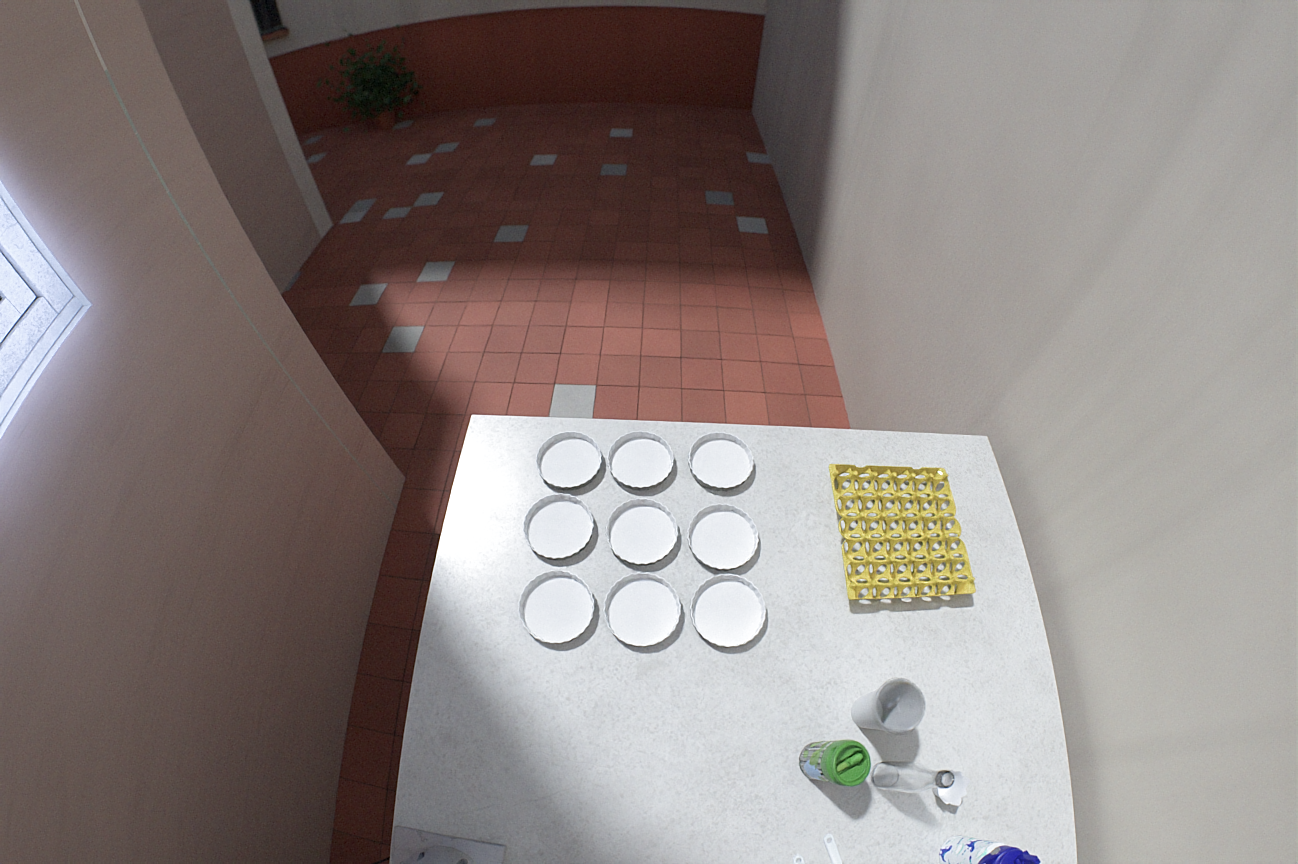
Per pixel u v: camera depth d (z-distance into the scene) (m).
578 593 0.900
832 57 2.221
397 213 3.248
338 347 2.465
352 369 2.374
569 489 1.017
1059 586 0.890
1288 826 0.230
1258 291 0.420
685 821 0.682
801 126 2.897
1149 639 0.616
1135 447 0.708
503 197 3.330
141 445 0.724
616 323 2.575
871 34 1.720
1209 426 0.536
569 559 0.942
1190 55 0.425
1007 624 0.863
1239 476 0.472
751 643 0.858
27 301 0.457
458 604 0.881
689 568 0.939
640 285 2.757
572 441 1.088
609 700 0.797
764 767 0.733
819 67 2.443
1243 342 0.460
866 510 1.003
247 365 1.051
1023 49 0.866
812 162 2.727
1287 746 0.287
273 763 1.031
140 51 0.509
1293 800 0.241
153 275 0.713
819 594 0.911
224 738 0.870
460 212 3.221
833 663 0.835
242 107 2.013
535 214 3.186
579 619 0.872
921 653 0.839
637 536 0.968
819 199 2.642
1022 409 1.070
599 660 0.836
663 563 0.943
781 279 2.837
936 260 1.468
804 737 0.761
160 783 0.635
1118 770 0.600
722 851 0.652
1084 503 0.842
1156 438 0.656
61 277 0.511
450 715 0.764
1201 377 0.551
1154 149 0.576
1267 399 0.420
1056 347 0.939
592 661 0.835
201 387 0.895
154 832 0.571
